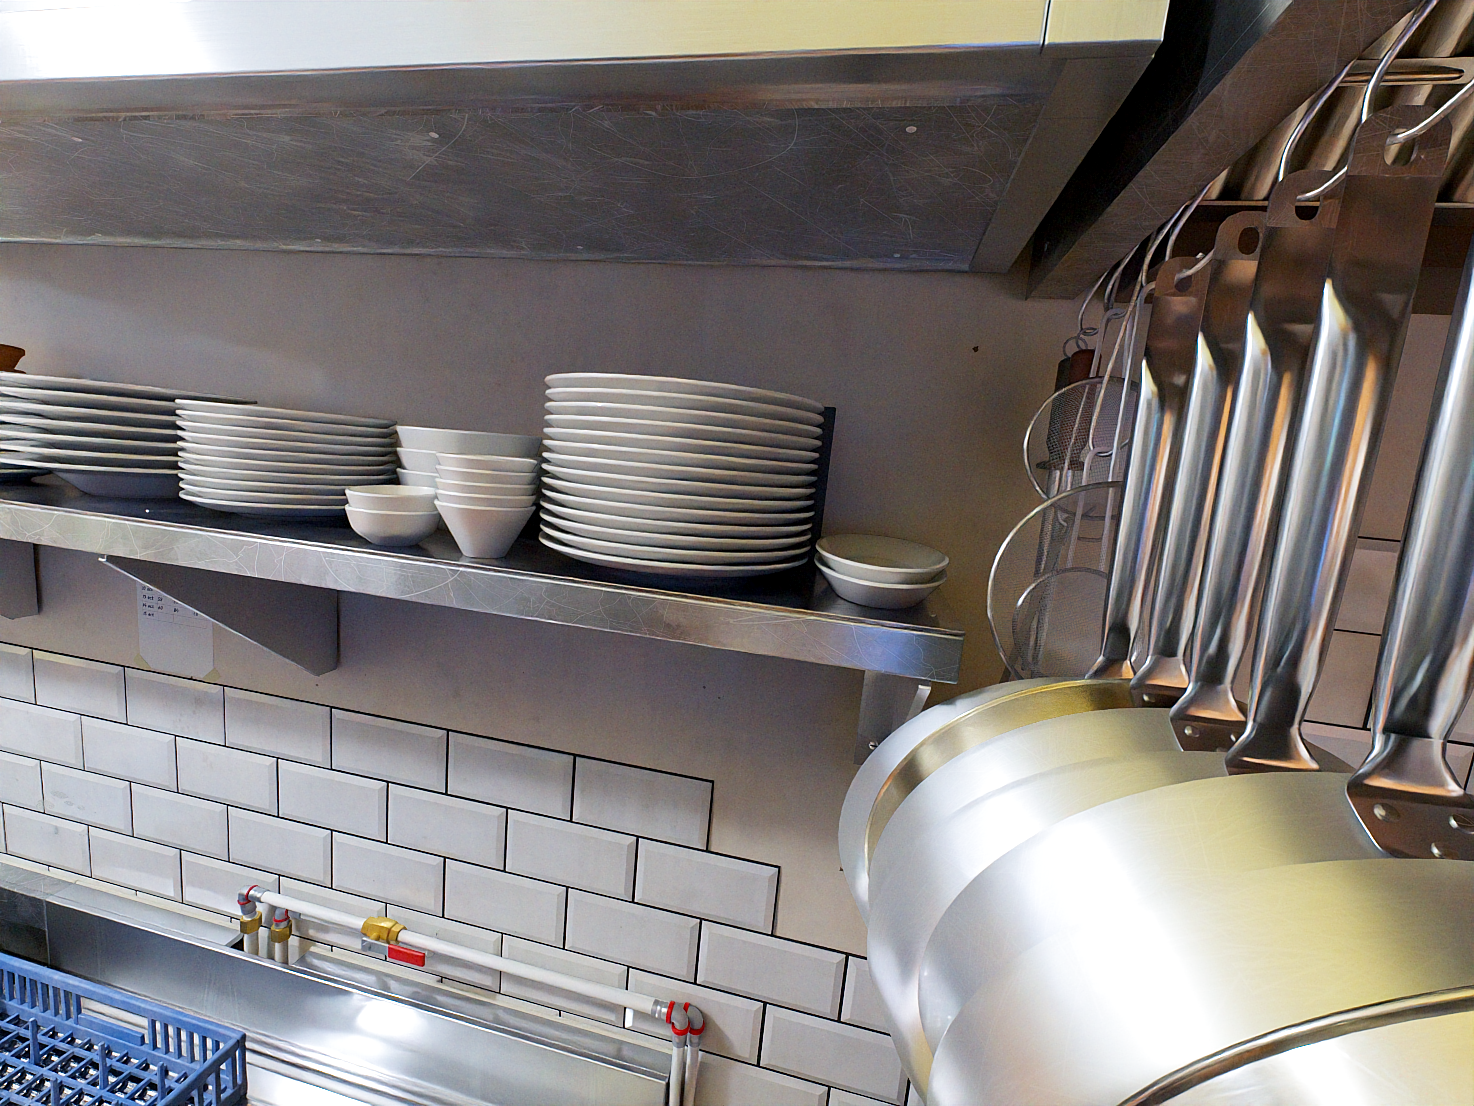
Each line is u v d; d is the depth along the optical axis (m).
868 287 0.742
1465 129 0.490
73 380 0.674
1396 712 0.216
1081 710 0.393
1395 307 0.257
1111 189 0.455
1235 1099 0.135
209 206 0.734
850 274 0.744
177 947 1.039
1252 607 0.329
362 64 0.415
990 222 0.568
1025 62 0.366
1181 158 0.384
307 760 0.999
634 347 0.810
